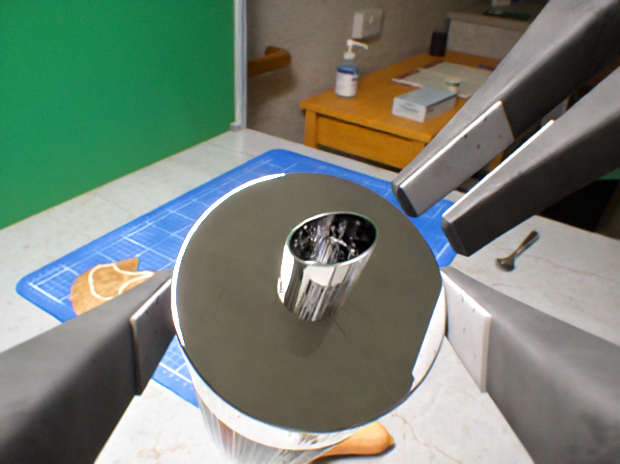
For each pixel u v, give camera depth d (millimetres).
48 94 786
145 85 939
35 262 729
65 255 743
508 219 133
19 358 75
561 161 126
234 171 1005
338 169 1039
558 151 125
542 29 157
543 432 75
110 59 859
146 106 957
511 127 154
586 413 63
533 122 157
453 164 151
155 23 912
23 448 58
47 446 64
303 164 1049
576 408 66
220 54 1078
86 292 653
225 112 1152
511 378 86
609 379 67
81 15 789
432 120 1638
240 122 1183
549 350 78
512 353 86
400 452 505
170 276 126
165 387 556
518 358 84
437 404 557
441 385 580
